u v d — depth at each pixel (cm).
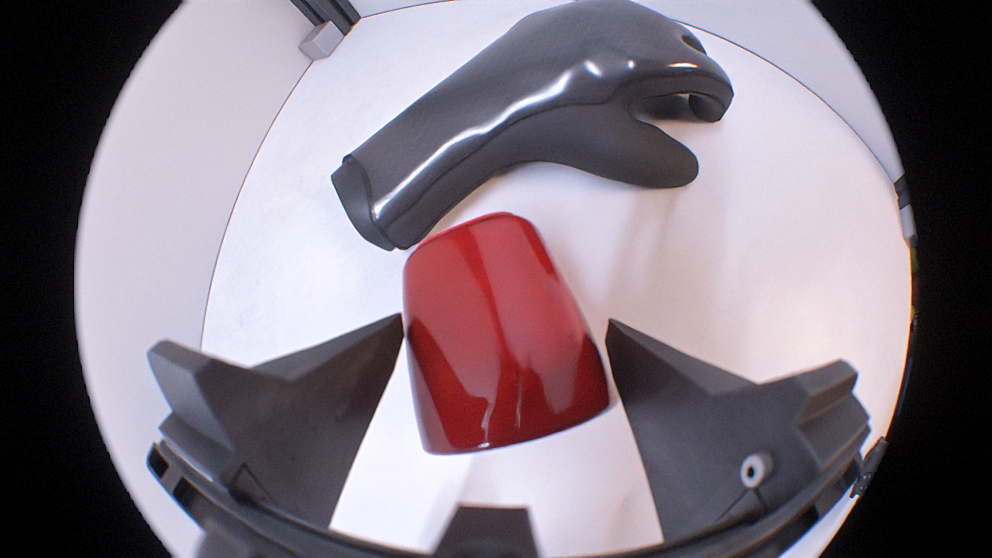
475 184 15.9
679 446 5.8
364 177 14.7
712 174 15.0
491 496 15.4
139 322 15.3
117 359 10.9
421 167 14.2
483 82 13.2
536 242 10.9
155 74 7.1
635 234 15.8
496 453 15.8
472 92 13.4
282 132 25.7
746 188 14.3
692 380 5.6
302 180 23.0
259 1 14.4
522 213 17.5
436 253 11.3
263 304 22.1
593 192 16.7
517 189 17.8
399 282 18.8
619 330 9.3
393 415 17.6
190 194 19.9
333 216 21.2
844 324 10.8
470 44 21.0
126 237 12.1
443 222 18.7
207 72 14.8
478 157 14.3
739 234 14.2
